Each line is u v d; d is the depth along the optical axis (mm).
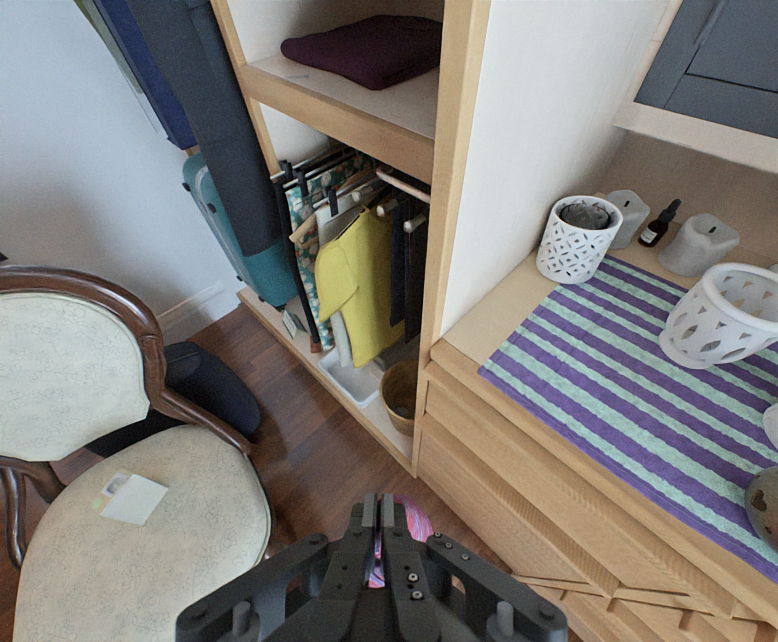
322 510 1168
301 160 800
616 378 431
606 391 421
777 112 375
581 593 661
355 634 99
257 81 589
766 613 307
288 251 882
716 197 559
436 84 526
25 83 855
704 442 381
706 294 368
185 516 756
